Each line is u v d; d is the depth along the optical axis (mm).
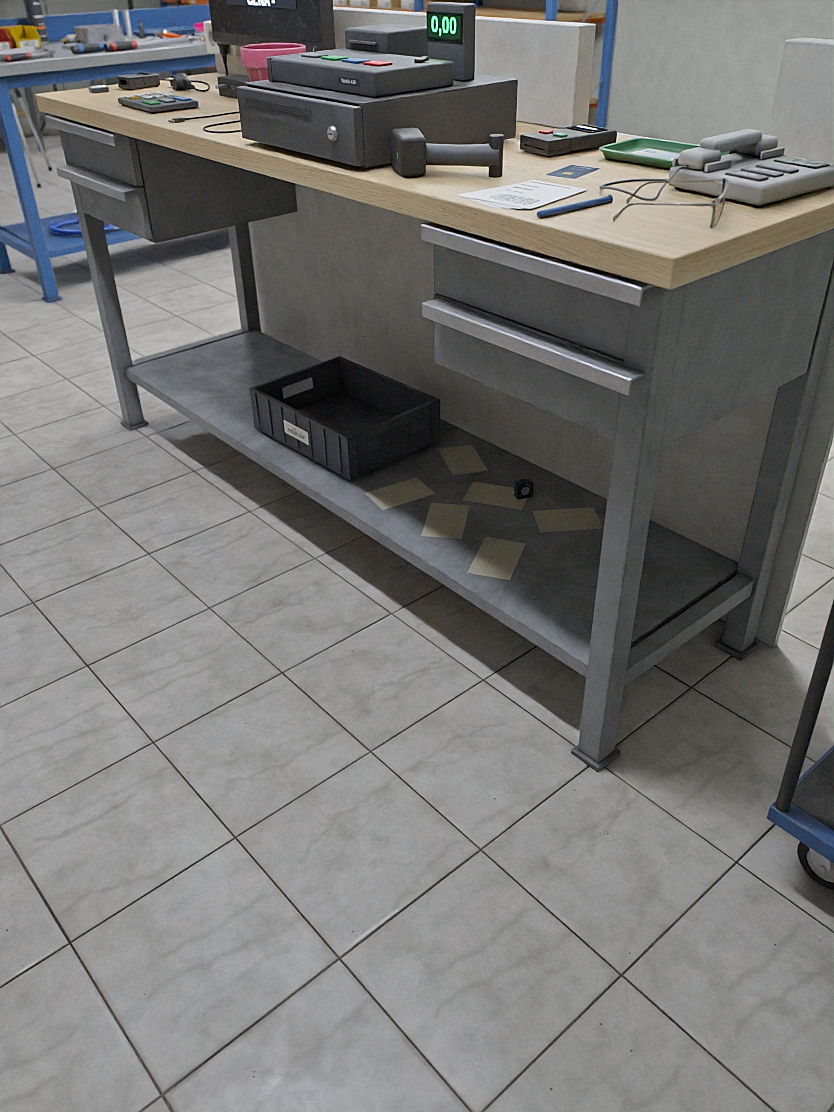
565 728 1772
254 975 1367
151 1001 1337
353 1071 1249
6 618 2094
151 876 1514
